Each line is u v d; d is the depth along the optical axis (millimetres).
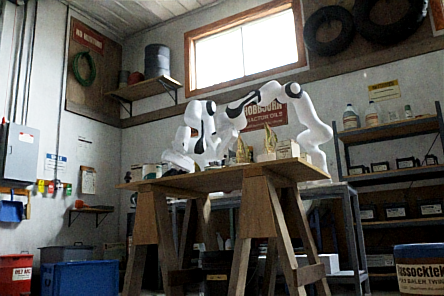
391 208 3360
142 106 5577
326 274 2141
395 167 3736
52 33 4887
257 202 1660
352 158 3955
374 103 3960
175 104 5270
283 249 1579
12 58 4344
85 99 5169
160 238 1895
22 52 4405
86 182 4895
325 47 4166
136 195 4763
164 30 5677
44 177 4446
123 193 5409
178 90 5302
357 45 4168
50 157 4555
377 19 4119
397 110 3475
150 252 4342
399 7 4029
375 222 3283
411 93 3804
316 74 4302
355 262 2017
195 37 5377
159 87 5247
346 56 4204
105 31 5742
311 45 4257
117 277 3589
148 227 1934
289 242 1641
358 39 4177
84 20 5407
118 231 5303
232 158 4548
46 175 4473
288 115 4409
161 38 5673
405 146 3730
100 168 5209
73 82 5039
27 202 4126
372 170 3454
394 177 3580
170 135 5207
